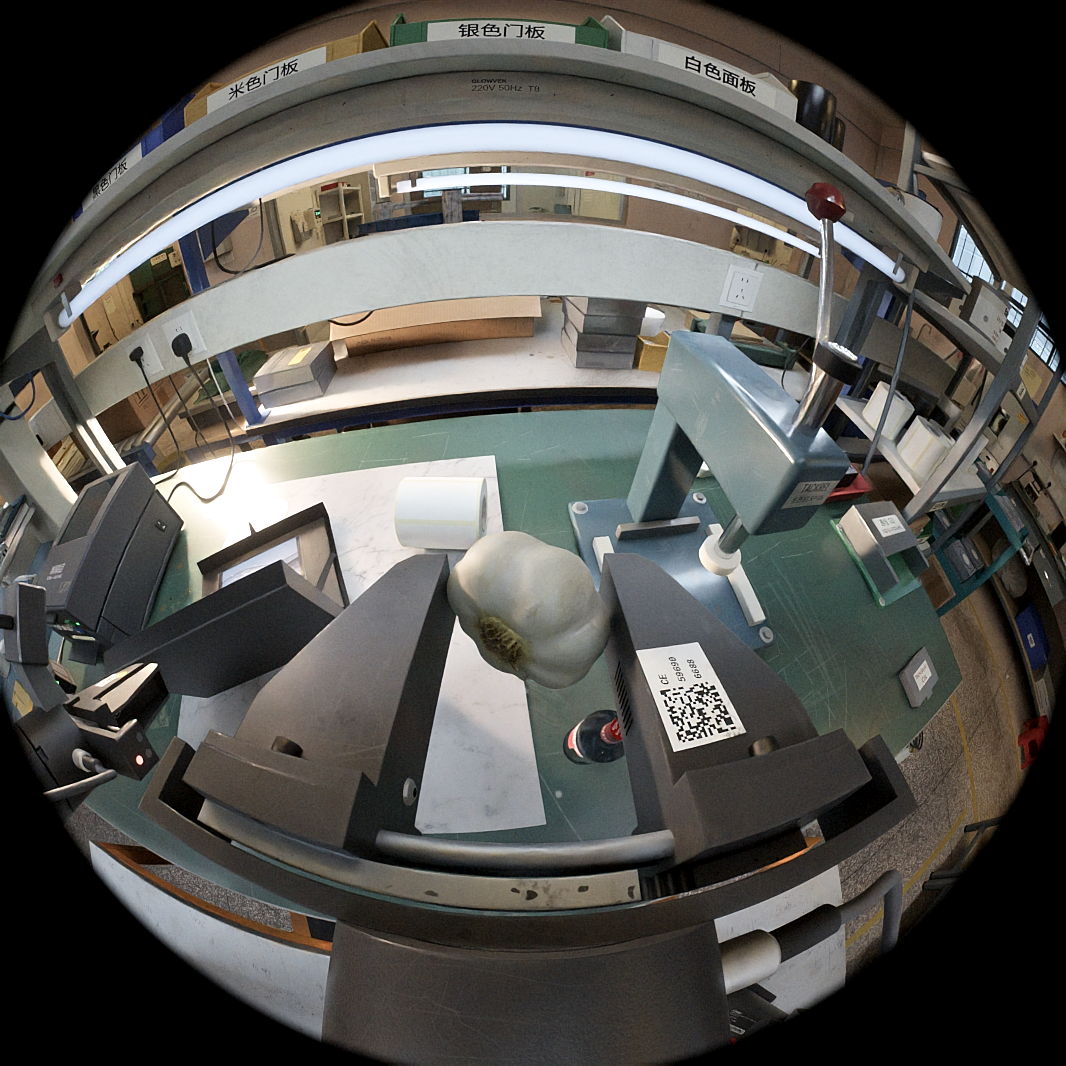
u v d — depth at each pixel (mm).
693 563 429
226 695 299
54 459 702
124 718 101
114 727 75
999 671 778
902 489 739
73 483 590
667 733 53
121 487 295
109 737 63
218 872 158
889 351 563
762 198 206
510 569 86
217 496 502
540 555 87
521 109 159
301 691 59
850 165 116
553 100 137
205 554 423
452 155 430
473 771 289
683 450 355
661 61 93
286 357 691
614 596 92
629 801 272
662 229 2099
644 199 1893
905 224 145
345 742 51
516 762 297
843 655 353
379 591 90
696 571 421
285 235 1897
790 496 196
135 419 670
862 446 1136
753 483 221
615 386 754
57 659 227
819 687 330
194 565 408
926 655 315
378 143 153
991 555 1181
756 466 215
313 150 270
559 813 266
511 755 301
